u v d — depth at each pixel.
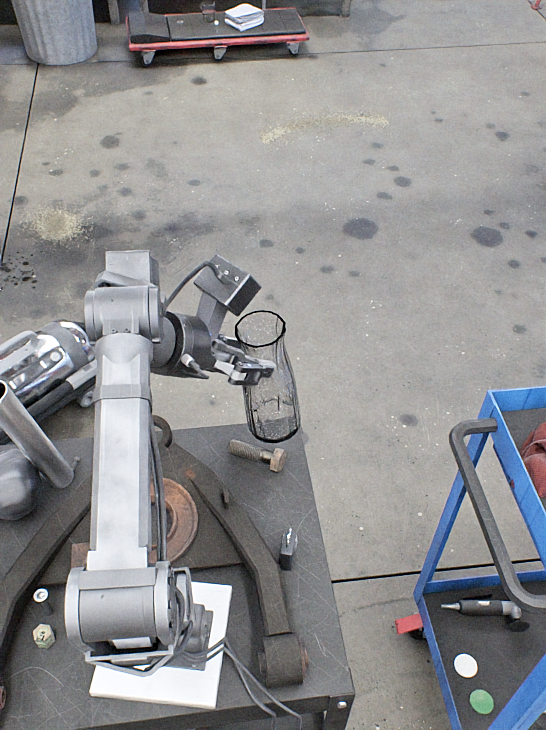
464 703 1.610
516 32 4.352
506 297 2.734
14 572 0.989
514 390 1.219
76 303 2.676
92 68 3.963
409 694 1.748
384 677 1.774
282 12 4.206
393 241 2.960
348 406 2.357
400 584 1.938
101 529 0.603
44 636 0.957
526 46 4.223
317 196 3.172
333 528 2.050
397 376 2.451
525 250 2.930
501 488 2.151
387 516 2.079
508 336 2.590
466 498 2.125
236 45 4.190
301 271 2.822
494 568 1.975
